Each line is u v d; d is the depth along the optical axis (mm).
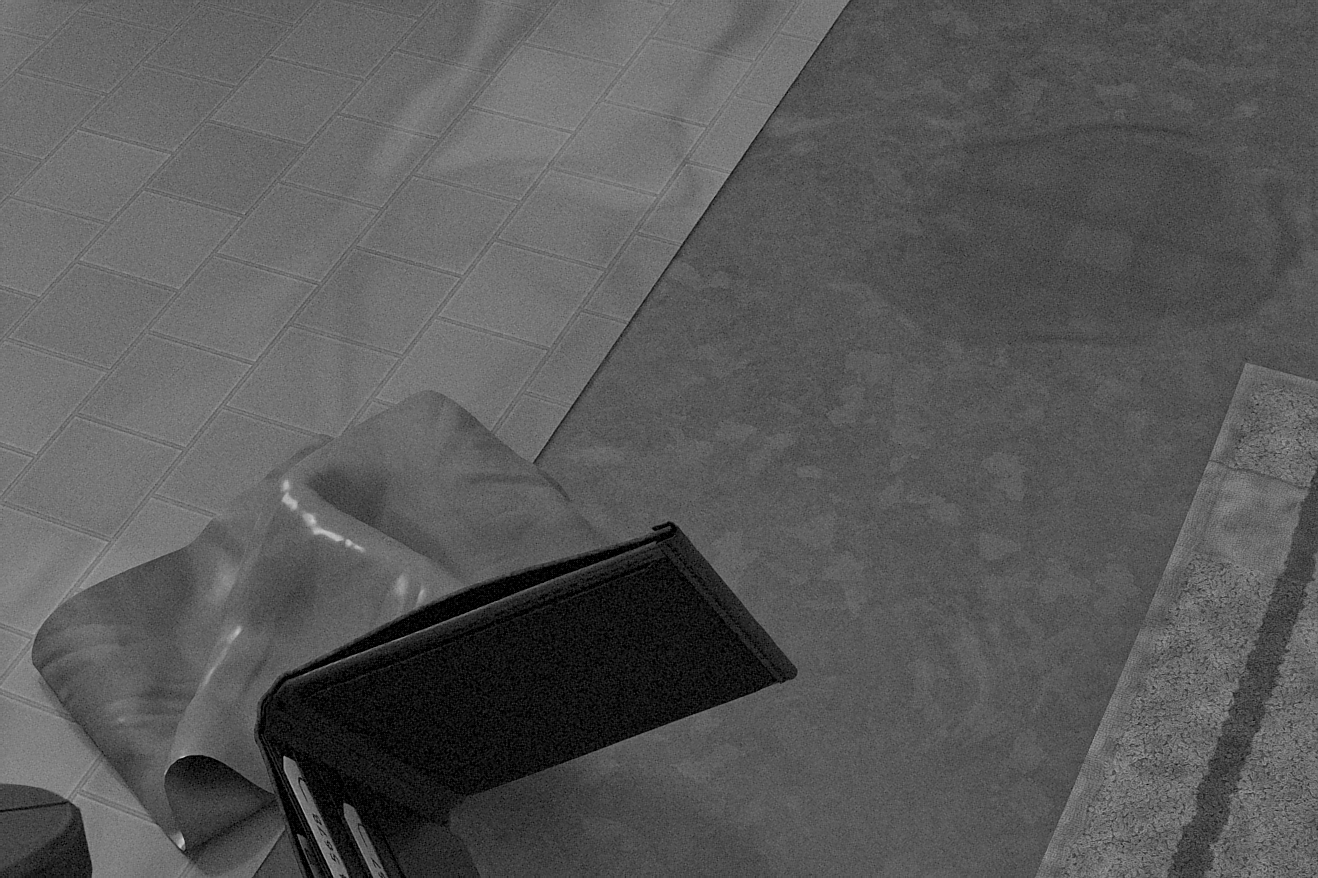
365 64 1010
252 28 1031
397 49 1017
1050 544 815
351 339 890
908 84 996
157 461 847
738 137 971
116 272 919
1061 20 1027
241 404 867
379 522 788
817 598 799
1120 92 991
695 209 939
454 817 739
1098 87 993
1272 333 887
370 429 808
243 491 817
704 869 724
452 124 980
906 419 858
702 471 841
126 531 824
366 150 969
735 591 802
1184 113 980
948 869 723
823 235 929
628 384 872
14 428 860
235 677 756
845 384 871
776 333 890
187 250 928
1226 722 754
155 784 737
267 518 774
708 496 833
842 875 722
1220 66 1003
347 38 1024
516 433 854
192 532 823
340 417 861
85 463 847
